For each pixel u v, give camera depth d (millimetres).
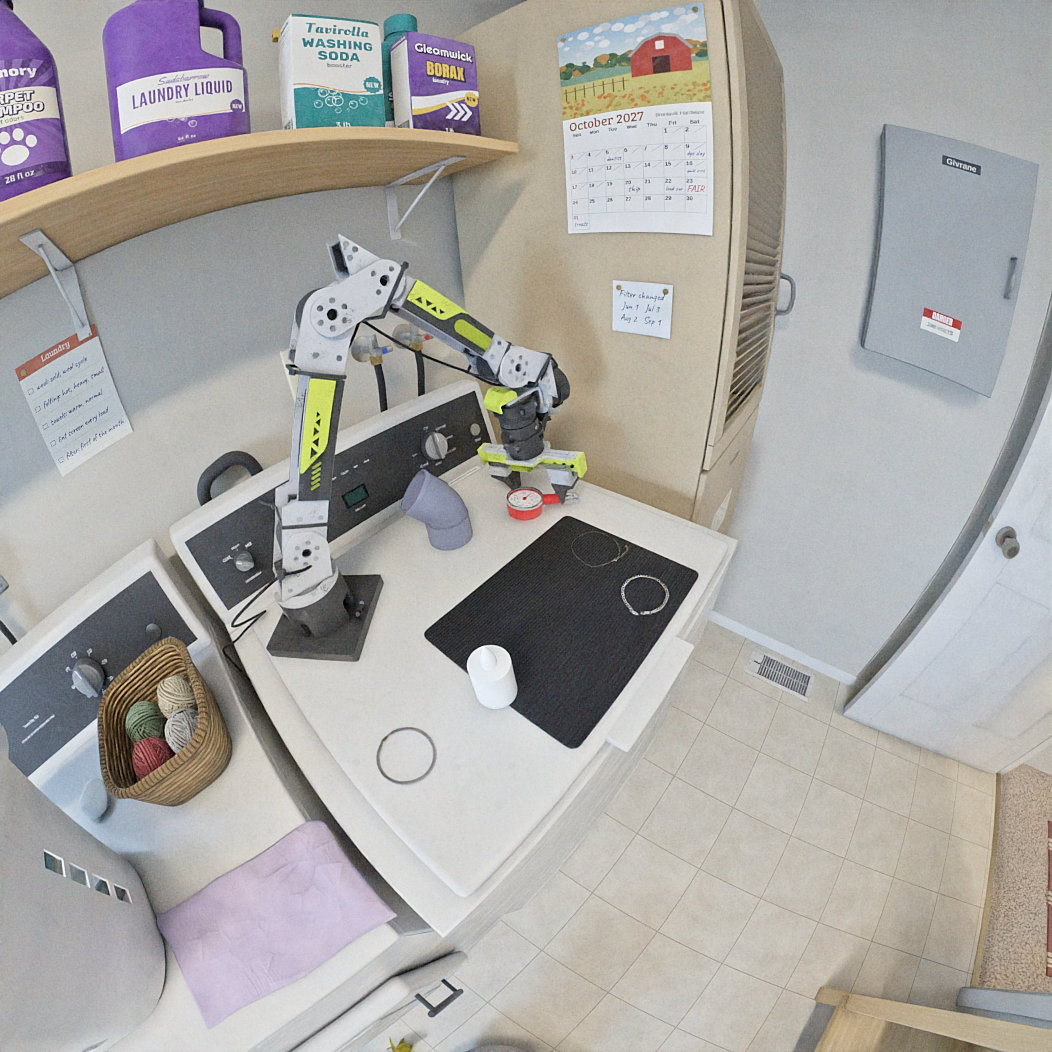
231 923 187
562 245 615
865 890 609
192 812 277
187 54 115
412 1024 461
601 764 372
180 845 239
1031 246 292
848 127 446
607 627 472
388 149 373
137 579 393
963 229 370
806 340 844
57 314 243
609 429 776
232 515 514
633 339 638
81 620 320
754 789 996
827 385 864
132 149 144
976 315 446
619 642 453
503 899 378
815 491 1032
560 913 767
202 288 425
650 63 322
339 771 354
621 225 529
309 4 232
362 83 275
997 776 675
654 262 537
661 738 1195
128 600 381
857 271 656
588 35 326
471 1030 464
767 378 973
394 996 237
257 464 600
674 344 596
